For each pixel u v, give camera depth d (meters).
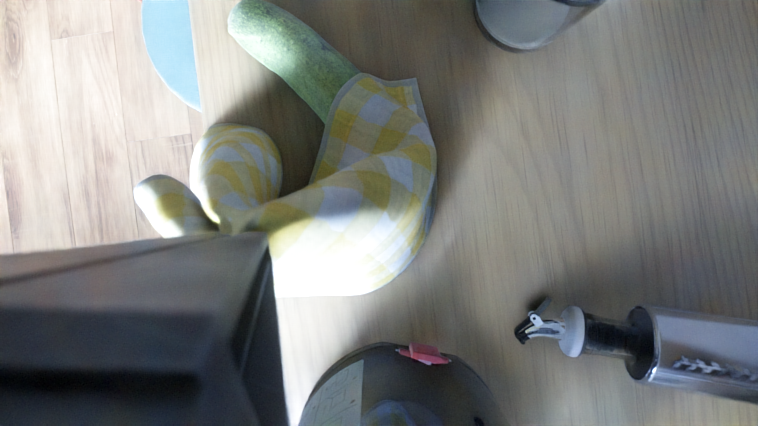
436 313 0.310
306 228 0.141
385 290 0.310
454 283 0.310
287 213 0.132
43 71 1.228
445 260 0.310
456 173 0.309
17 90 1.228
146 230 1.229
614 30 0.309
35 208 1.229
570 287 0.310
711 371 0.250
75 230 1.229
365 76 0.273
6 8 1.227
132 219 1.229
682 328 0.260
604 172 0.310
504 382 0.310
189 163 1.229
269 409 0.087
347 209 0.158
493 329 0.310
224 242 0.087
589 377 0.310
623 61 0.309
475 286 0.310
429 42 0.309
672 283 0.310
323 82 0.268
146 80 1.228
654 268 0.310
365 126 0.261
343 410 0.224
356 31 0.309
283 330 0.310
